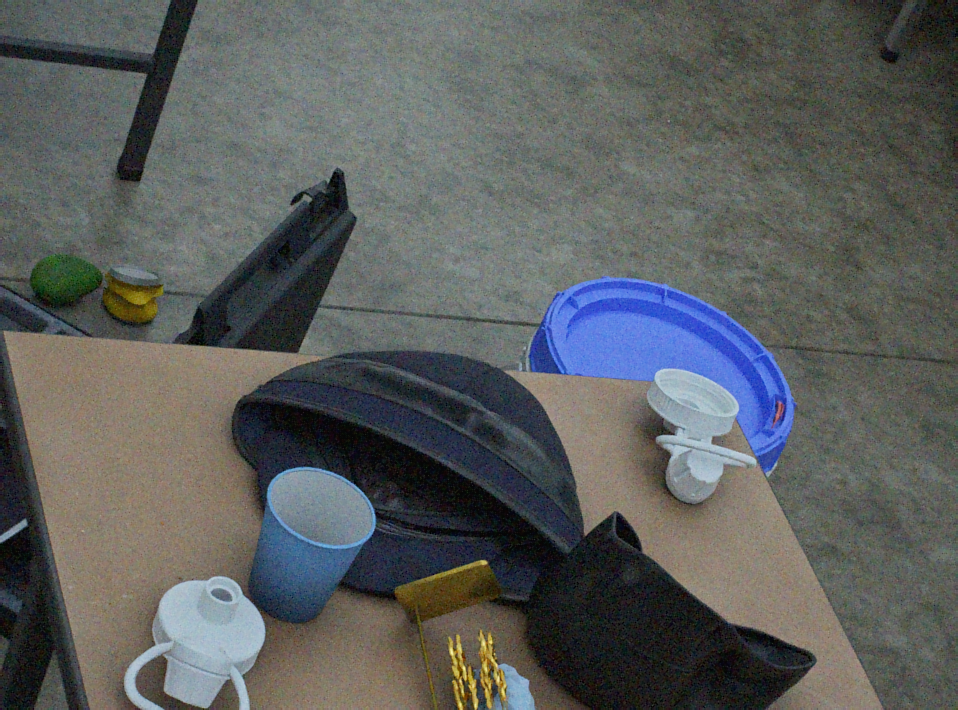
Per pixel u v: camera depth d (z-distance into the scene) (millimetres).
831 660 1767
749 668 1616
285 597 1585
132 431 1690
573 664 1621
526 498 1686
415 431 1686
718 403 1916
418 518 1700
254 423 1728
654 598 1568
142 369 1744
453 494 1746
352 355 1745
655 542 1799
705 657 1613
